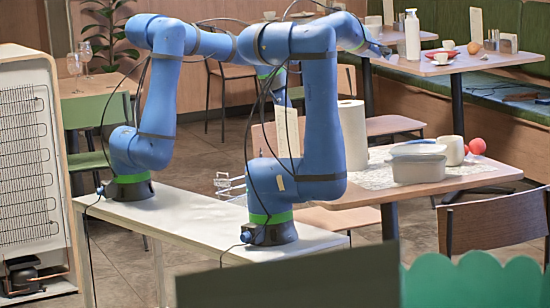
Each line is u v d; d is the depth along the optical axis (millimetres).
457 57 6926
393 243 842
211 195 7522
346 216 5102
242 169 8122
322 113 3794
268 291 830
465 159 4561
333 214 5148
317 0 9571
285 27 3794
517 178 4309
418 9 9117
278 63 3831
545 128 6746
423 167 4260
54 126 5757
